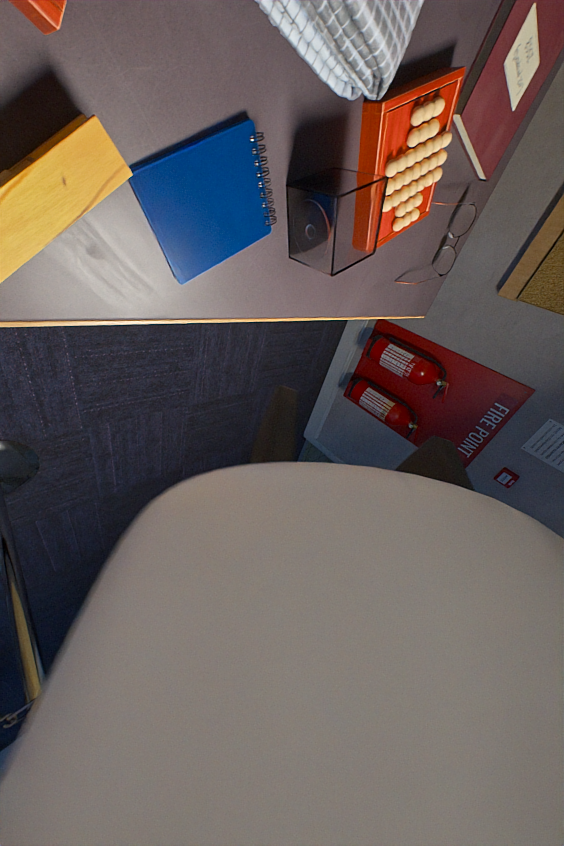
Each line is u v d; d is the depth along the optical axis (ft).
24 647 2.464
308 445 10.097
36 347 3.289
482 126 1.462
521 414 5.206
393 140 1.115
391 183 1.184
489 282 5.073
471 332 5.442
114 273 0.845
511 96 1.473
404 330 6.258
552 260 4.215
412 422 6.315
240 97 0.800
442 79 1.096
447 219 1.875
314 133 0.991
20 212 0.584
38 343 3.279
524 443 5.279
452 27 1.100
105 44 0.601
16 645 2.475
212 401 5.676
